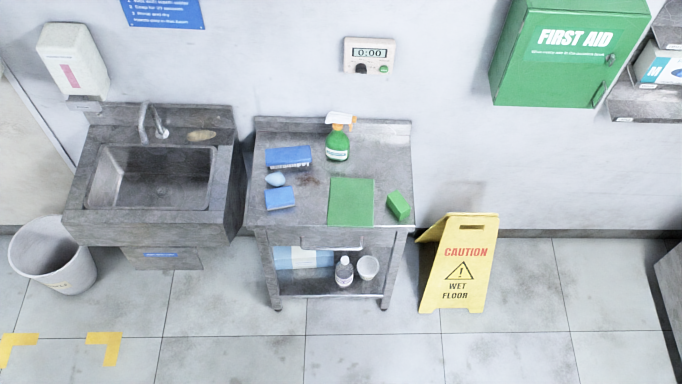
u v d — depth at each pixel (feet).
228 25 5.339
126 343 7.946
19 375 7.590
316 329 8.325
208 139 6.457
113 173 6.450
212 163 6.300
